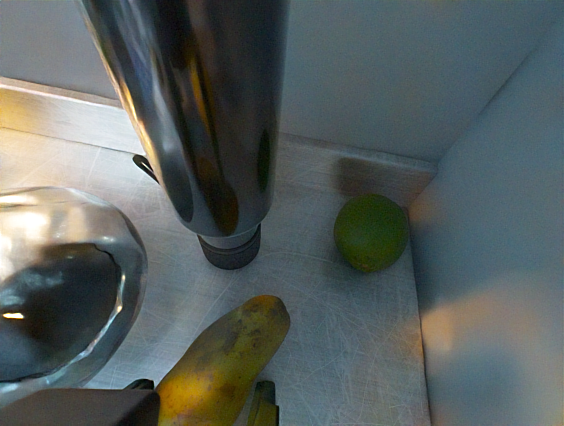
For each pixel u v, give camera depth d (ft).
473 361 0.550
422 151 0.812
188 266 0.765
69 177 0.885
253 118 0.331
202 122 0.303
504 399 0.467
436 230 0.774
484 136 0.648
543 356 0.417
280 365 0.656
